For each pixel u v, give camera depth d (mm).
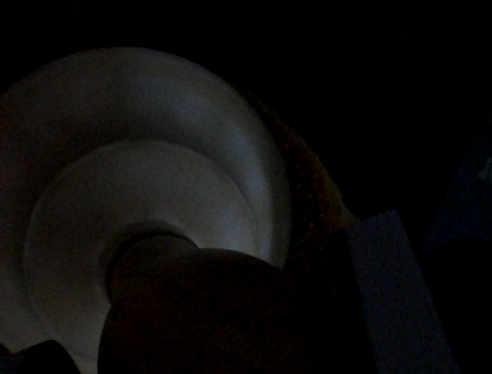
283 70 257
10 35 244
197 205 160
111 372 81
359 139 265
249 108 214
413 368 54
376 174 268
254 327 73
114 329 87
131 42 249
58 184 159
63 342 162
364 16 256
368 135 265
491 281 69
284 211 215
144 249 131
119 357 81
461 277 72
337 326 80
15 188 183
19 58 246
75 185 158
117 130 173
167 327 77
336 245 78
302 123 261
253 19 252
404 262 69
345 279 71
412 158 268
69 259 156
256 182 204
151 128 176
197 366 71
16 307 193
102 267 148
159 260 99
